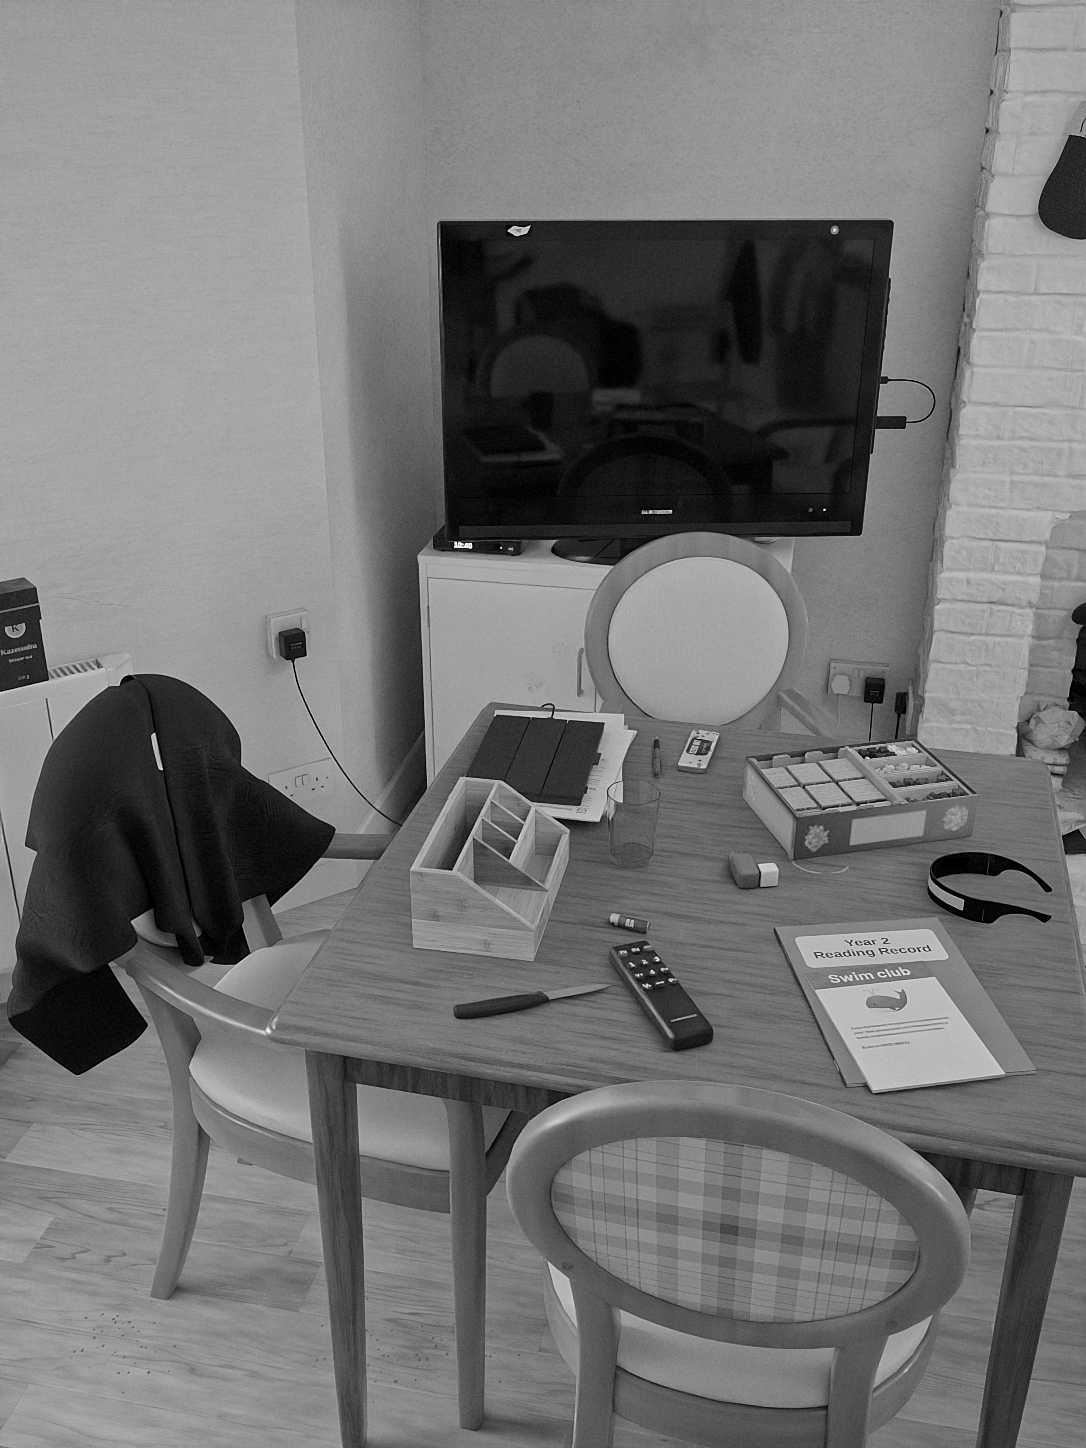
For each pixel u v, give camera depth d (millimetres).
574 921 1757
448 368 2815
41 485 2514
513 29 3122
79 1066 2033
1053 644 3365
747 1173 1228
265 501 2768
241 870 2093
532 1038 1546
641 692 2603
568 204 3254
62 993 1977
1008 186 2778
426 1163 1778
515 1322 2116
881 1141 1177
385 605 3289
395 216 3105
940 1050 1516
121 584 2664
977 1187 1479
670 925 1750
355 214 2855
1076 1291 2173
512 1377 2027
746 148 3126
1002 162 2766
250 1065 1908
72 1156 2433
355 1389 1847
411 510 3426
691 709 2620
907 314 3204
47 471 2511
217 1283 2182
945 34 2955
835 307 2807
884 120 3046
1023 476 3014
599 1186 1294
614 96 3137
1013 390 2936
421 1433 1944
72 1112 2535
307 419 2756
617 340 2812
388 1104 1837
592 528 2973
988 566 3111
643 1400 1506
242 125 2484
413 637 3542
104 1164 2416
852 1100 1456
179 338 2558
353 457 2976
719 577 2586
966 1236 1220
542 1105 1576
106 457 2562
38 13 2245
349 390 2914
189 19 2373
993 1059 1502
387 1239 2264
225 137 2475
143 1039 2725
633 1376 1507
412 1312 2132
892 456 3344
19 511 2509
